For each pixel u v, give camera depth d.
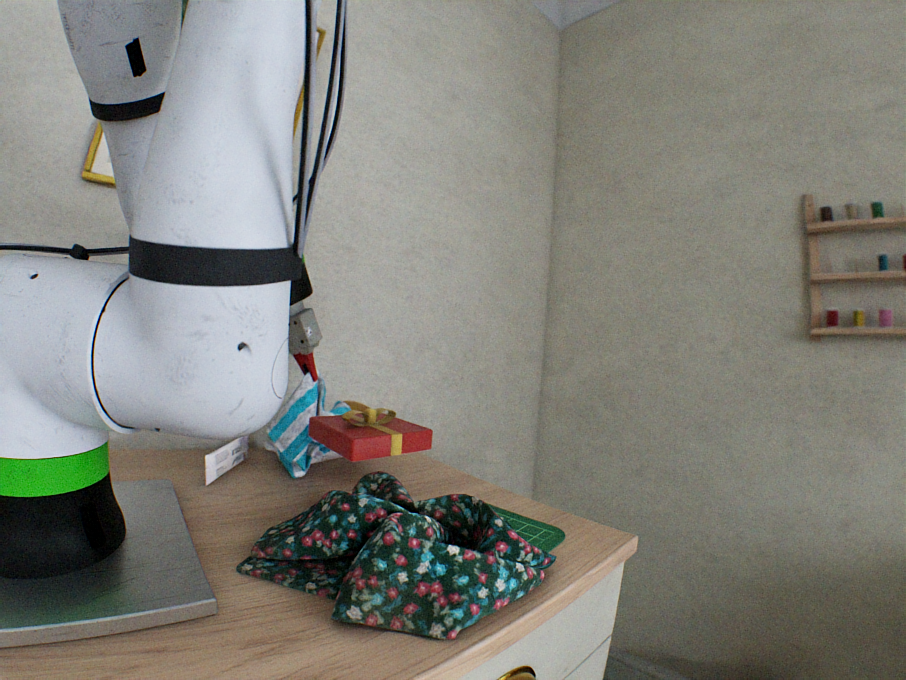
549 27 1.380
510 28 1.203
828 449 0.706
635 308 1.097
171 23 0.246
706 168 0.989
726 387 0.895
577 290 1.241
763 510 0.779
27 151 0.337
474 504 0.391
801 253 0.803
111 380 0.186
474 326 1.076
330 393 0.767
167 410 0.205
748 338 0.874
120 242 0.472
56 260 0.196
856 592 0.584
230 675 0.157
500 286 1.155
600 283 1.187
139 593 0.181
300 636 0.213
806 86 0.799
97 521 0.206
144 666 0.134
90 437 0.212
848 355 0.706
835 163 0.752
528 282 1.250
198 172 0.188
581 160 1.290
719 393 0.905
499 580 0.288
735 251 0.918
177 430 0.219
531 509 0.523
